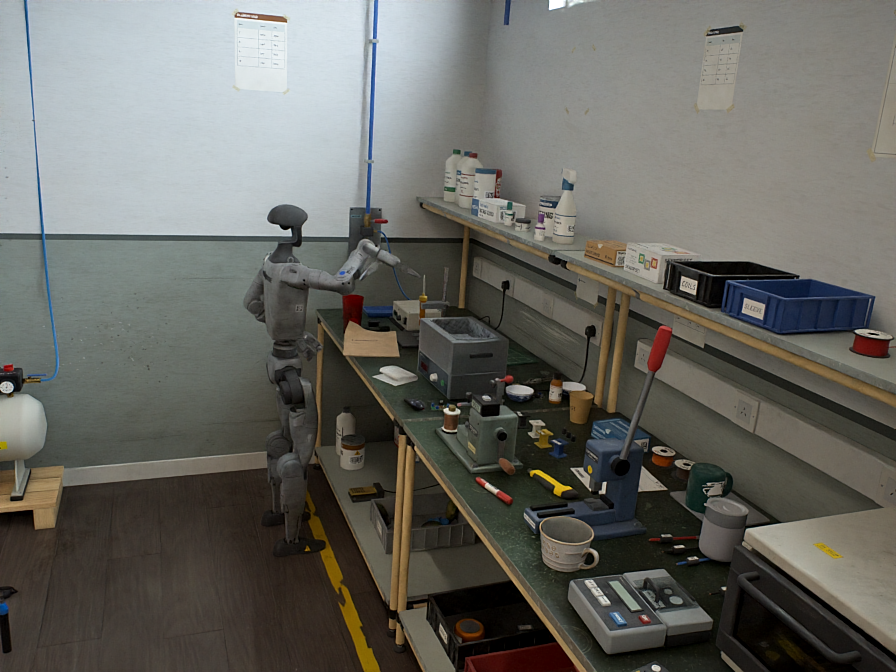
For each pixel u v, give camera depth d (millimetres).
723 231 2113
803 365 1488
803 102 1841
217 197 3305
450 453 2147
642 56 2431
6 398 3027
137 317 3327
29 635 2473
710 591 1590
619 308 2598
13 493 3049
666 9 2312
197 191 3270
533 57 3115
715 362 2161
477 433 2031
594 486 1773
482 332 2663
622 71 2536
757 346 1600
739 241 2057
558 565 1617
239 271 3422
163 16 3047
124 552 2953
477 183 3118
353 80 3365
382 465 3550
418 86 3470
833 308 1582
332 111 3371
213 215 3319
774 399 1958
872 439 1693
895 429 1639
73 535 3040
